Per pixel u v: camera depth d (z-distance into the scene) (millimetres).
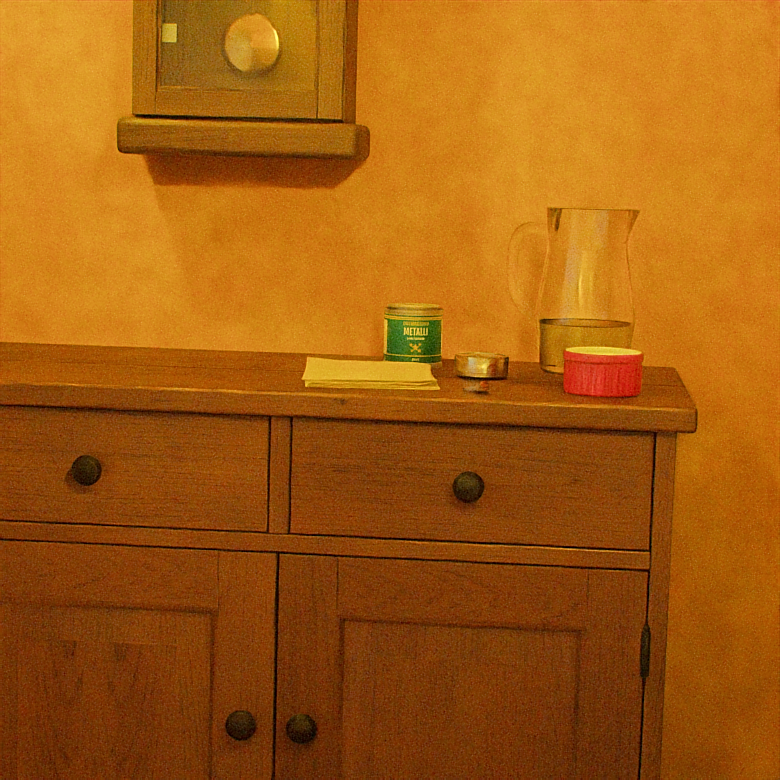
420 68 2290
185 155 2206
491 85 2284
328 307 2339
